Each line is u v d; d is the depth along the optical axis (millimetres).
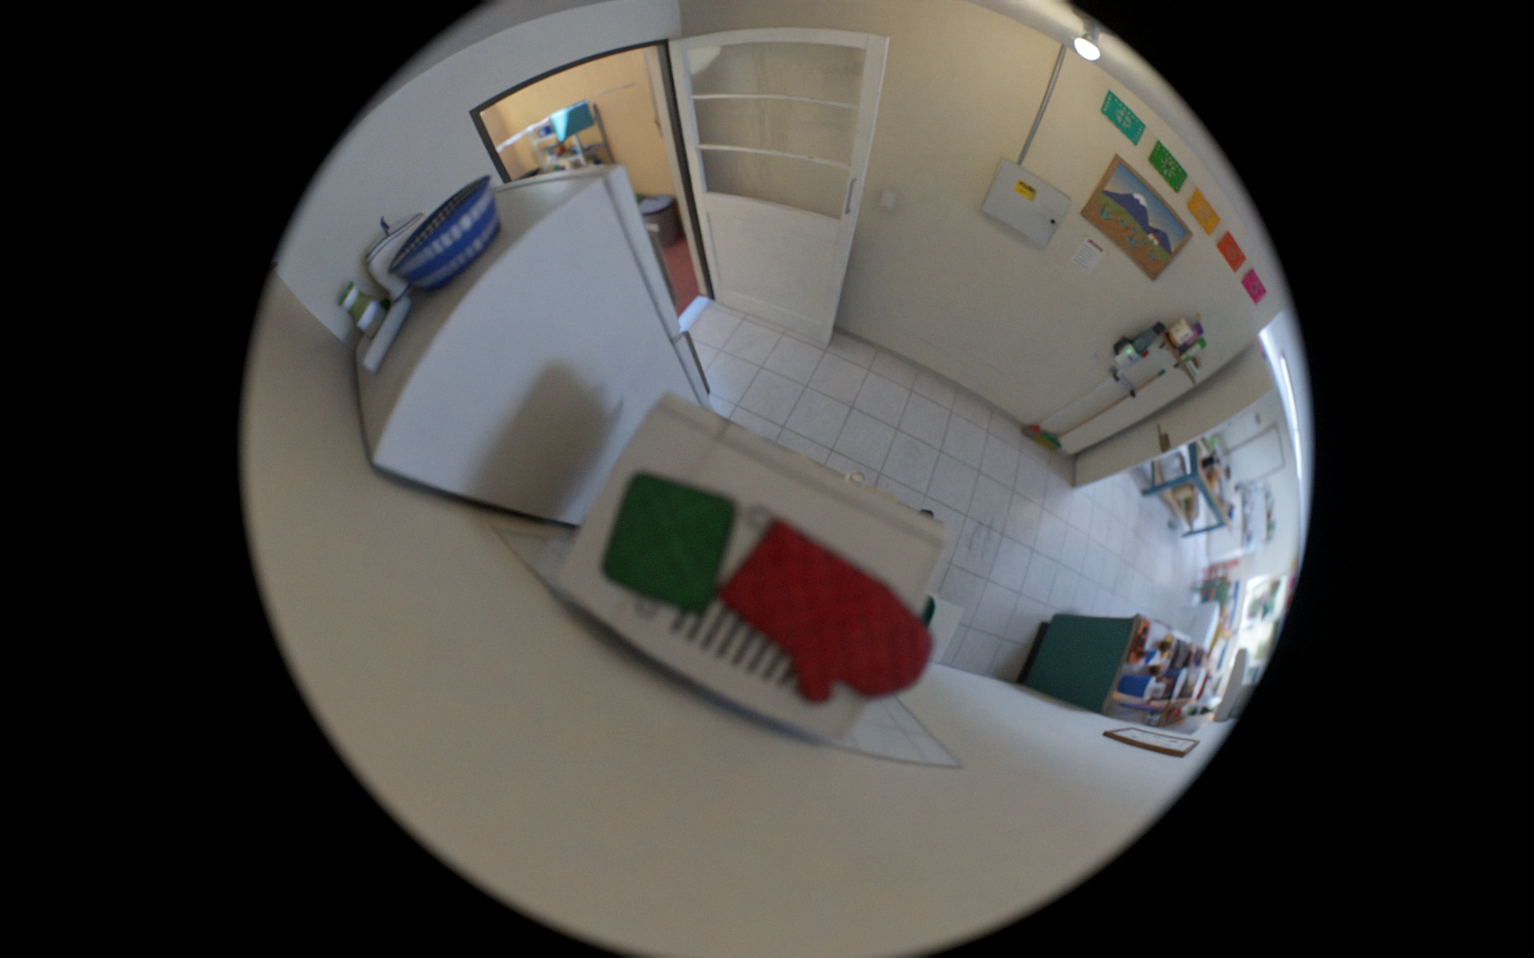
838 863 96
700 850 92
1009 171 726
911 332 2002
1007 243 1076
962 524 1905
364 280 267
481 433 410
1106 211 561
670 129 1111
